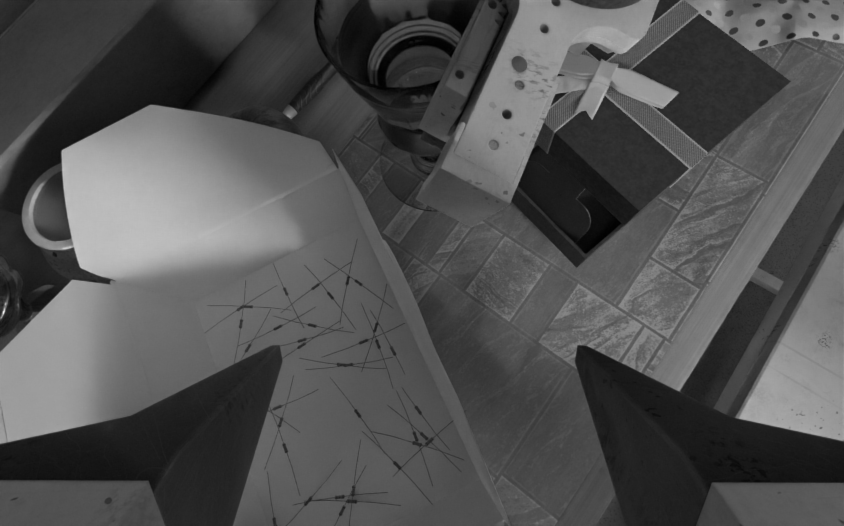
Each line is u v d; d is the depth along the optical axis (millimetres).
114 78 323
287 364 317
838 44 330
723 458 76
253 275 334
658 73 206
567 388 293
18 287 302
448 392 197
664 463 83
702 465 75
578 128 204
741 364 365
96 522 64
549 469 282
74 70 213
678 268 304
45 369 214
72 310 242
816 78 326
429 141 170
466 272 320
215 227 276
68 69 215
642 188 194
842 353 328
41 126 302
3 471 75
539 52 128
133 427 86
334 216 318
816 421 319
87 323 247
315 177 275
